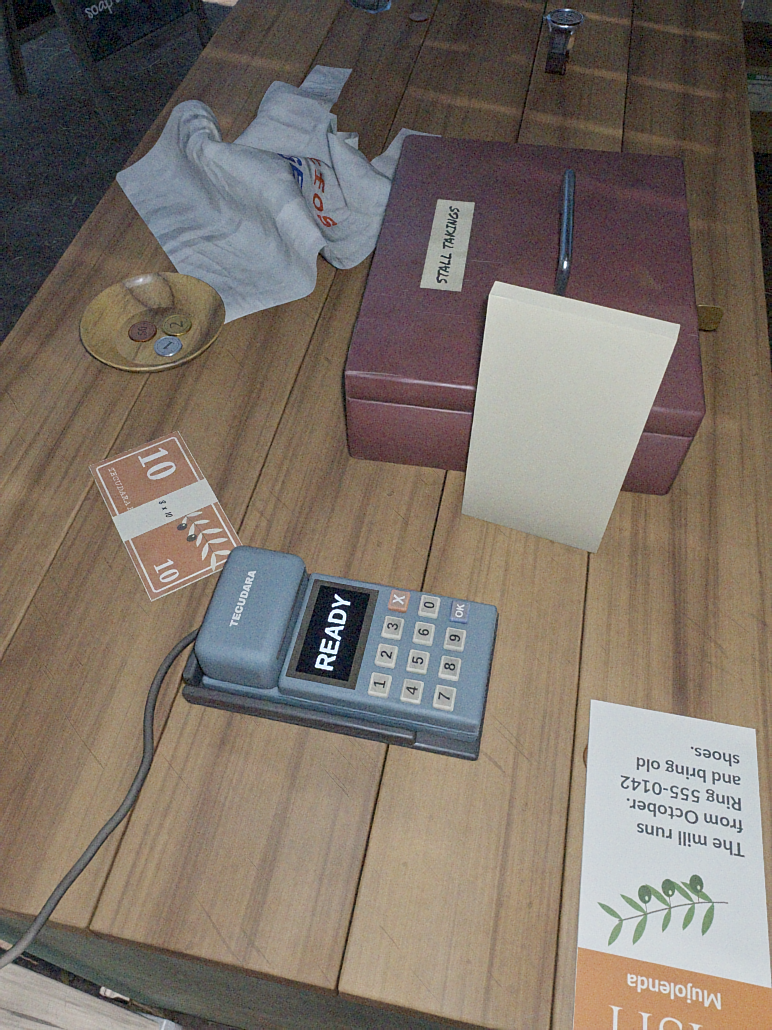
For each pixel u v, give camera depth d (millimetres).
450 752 496
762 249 2251
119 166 2484
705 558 585
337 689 487
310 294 749
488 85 961
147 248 787
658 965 435
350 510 610
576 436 504
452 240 647
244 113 926
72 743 508
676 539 595
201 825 480
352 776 496
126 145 2549
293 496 617
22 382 686
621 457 505
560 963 439
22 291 2151
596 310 438
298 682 489
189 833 477
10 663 539
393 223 661
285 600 498
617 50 1008
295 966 438
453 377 562
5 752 505
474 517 606
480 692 486
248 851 471
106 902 456
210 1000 848
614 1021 420
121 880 463
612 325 433
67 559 585
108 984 1000
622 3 1080
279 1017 835
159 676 527
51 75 2791
